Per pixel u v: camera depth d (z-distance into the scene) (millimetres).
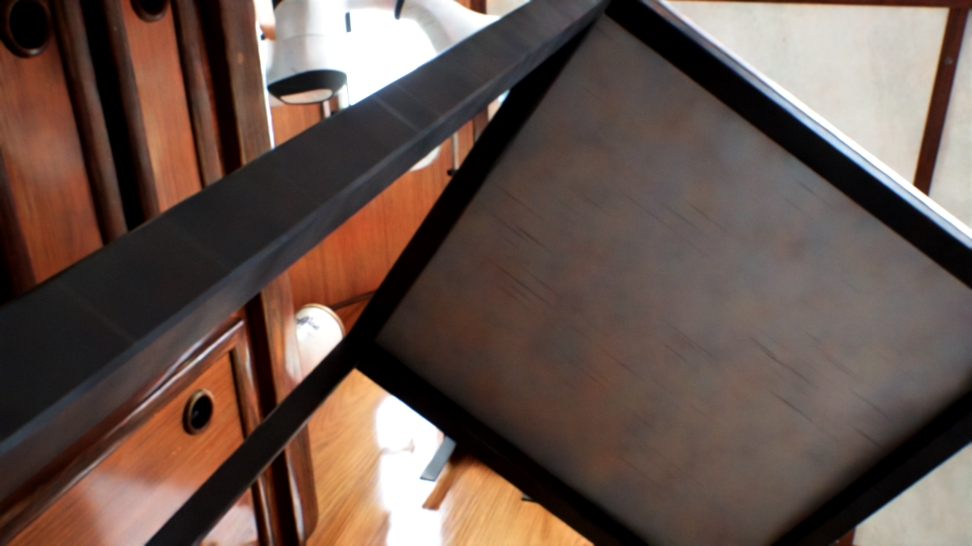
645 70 654
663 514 822
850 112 1696
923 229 620
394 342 831
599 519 829
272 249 233
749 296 705
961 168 1693
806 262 679
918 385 694
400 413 1425
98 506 748
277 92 1253
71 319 183
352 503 1235
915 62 1634
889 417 713
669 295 726
